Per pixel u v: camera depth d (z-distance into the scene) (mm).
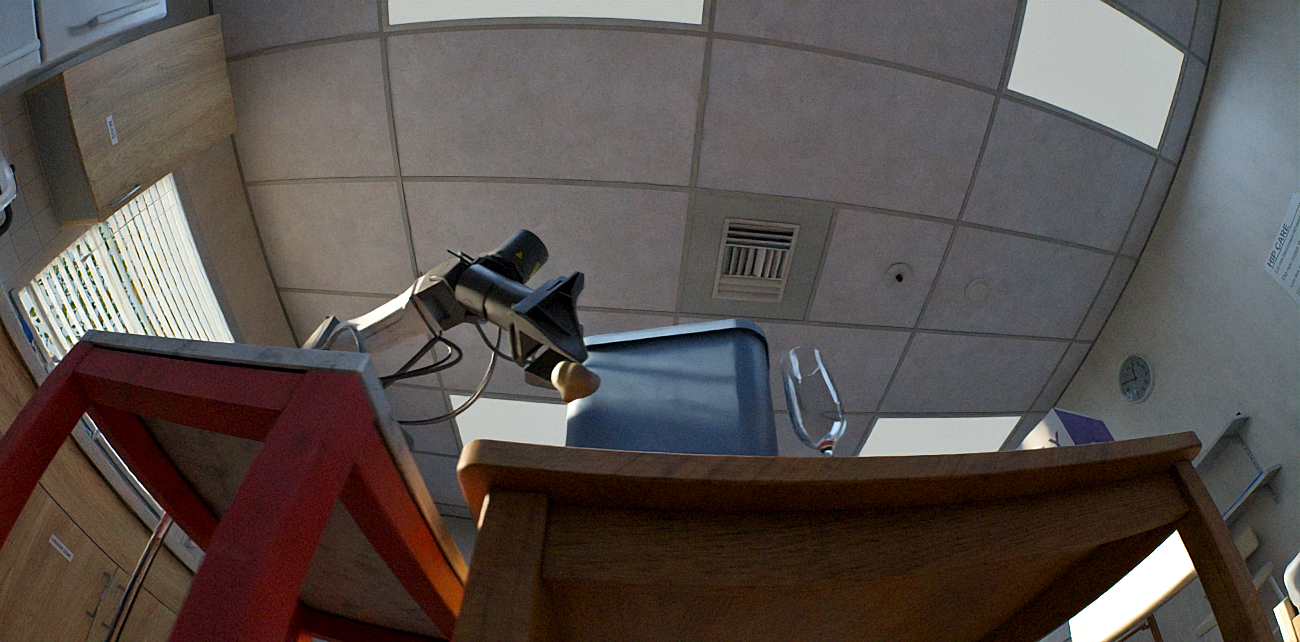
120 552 793
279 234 2142
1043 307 2297
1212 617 946
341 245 2182
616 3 1591
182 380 222
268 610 146
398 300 667
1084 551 467
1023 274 2182
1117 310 2249
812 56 1674
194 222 1666
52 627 480
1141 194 1840
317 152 1903
